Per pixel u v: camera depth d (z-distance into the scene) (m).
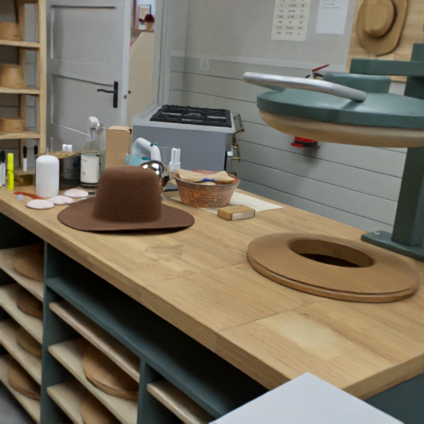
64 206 1.853
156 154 2.167
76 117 3.889
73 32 3.793
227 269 1.432
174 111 3.913
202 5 4.607
